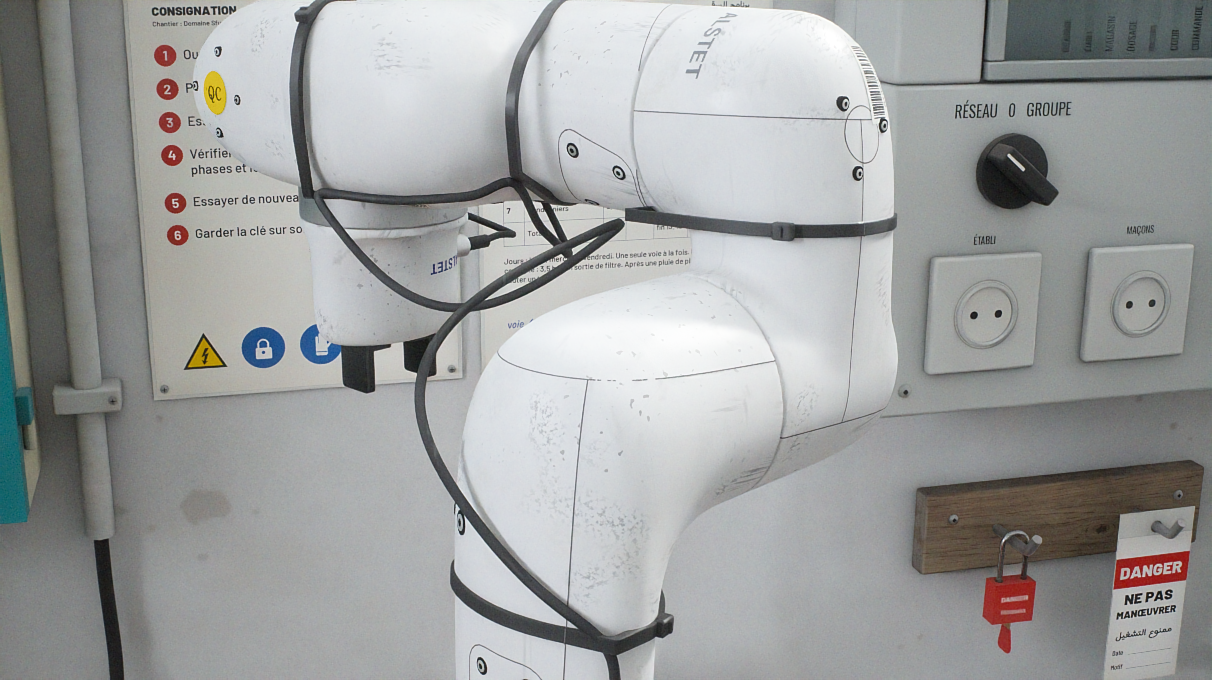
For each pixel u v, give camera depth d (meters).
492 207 1.061
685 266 1.111
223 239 1.019
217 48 0.615
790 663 1.229
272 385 1.054
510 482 0.458
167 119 0.989
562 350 0.457
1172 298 1.091
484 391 0.471
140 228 1.003
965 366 1.061
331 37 0.567
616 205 0.564
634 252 1.097
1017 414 1.223
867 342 0.523
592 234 0.527
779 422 0.492
